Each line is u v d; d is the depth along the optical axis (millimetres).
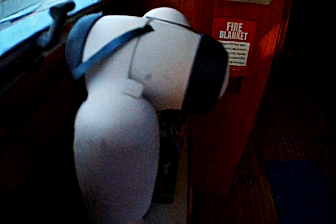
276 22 791
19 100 286
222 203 1660
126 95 209
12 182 412
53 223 668
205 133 1274
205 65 206
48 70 356
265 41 858
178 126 880
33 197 458
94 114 187
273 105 2726
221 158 1420
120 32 212
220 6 785
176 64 209
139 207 253
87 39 219
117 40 208
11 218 393
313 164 1894
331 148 2048
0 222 355
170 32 216
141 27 214
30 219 436
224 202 1666
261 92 1040
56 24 197
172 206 752
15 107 281
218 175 1560
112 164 191
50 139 583
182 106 236
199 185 1676
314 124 2391
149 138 201
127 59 211
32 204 446
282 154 2040
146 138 197
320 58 2910
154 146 214
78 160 207
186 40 214
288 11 741
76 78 215
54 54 346
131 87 215
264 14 778
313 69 3000
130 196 224
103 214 243
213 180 1611
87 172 203
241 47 846
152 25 221
